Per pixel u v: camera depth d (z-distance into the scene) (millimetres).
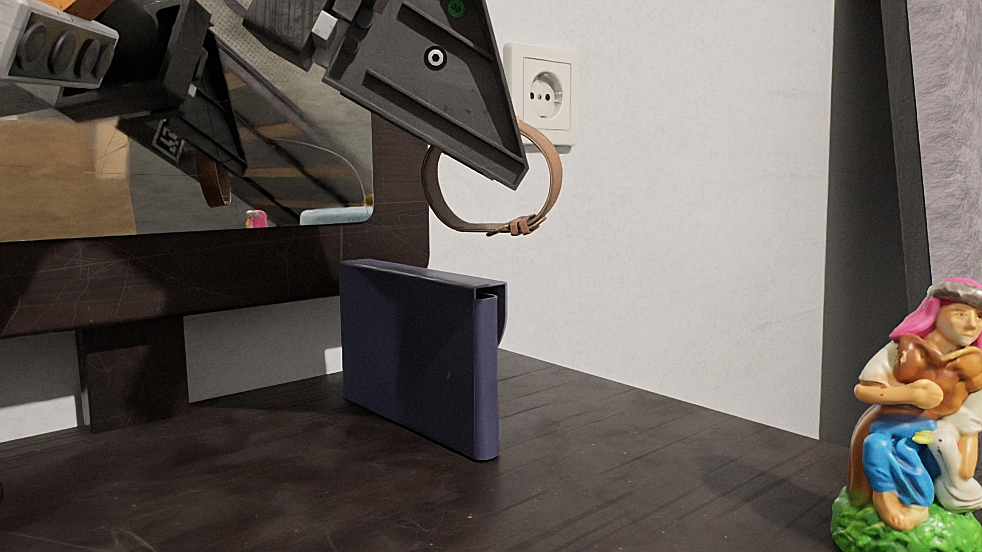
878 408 242
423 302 341
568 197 628
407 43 240
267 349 455
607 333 686
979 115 838
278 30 202
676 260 750
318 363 481
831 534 256
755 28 803
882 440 232
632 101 672
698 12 727
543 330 625
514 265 593
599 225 660
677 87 717
